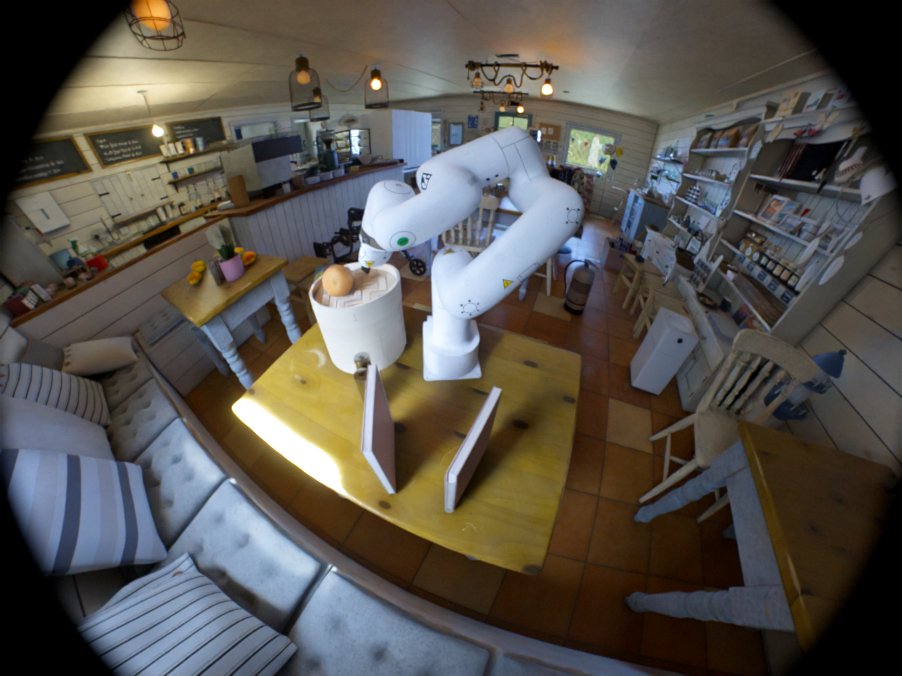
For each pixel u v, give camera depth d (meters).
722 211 1.352
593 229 4.117
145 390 0.762
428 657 0.334
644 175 4.047
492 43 1.485
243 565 0.415
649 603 0.550
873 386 0.414
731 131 1.198
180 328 1.209
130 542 0.315
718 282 1.588
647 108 2.571
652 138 3.495
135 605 0.202
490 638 0.480
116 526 0.307
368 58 1.761
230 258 0.941
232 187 1.535
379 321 0.546
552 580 0.792
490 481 0.442
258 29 0.855
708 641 0.492
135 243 1.671
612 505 1.014
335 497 1.042
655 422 1.347
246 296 0.999
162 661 0.157
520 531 0.372
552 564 0.844
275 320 1.980
